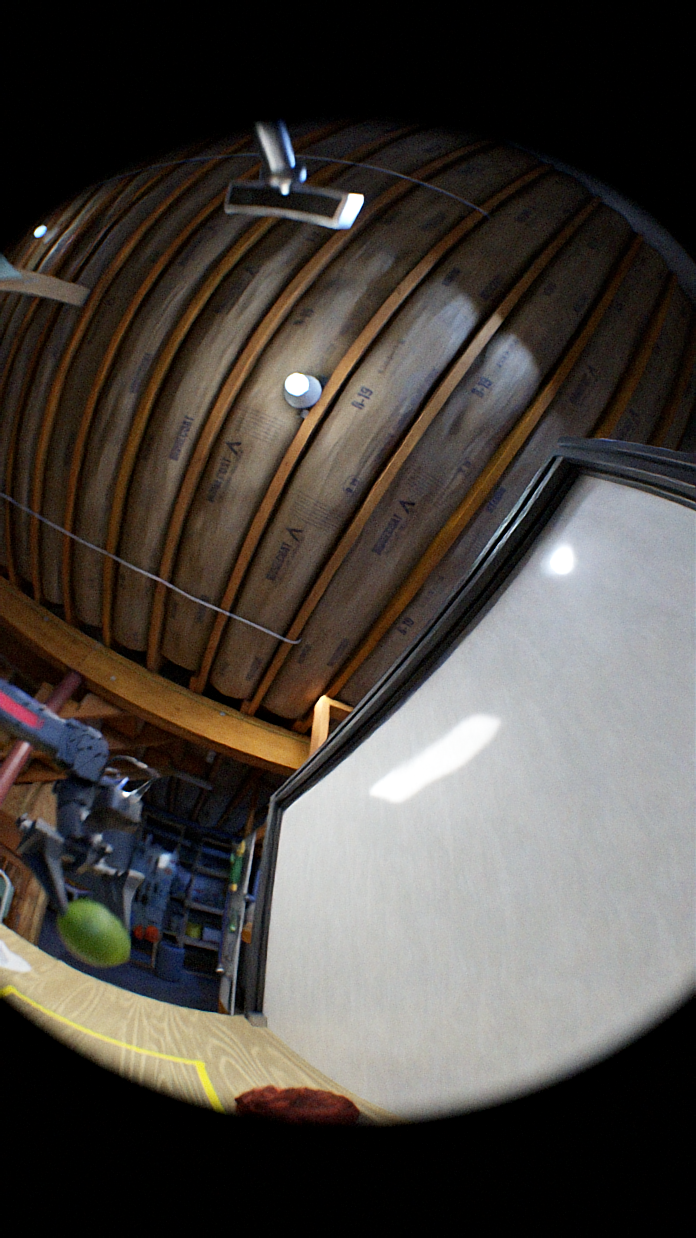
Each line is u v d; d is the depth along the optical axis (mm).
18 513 813
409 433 792
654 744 128
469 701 360
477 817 253
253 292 493
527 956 97
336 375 691
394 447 852
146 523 938
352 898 331
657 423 627
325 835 512
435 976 139
